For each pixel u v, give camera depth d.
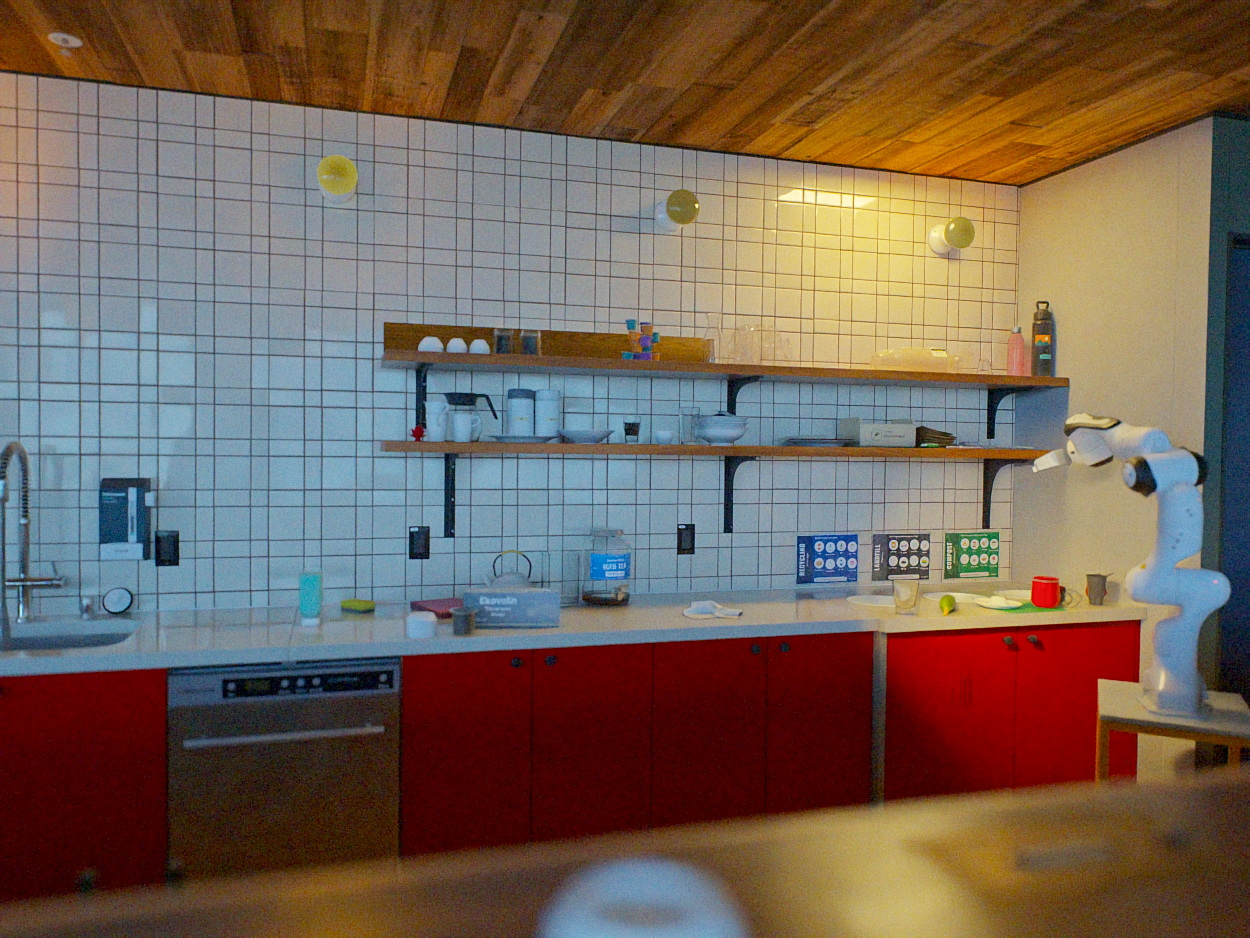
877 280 3.717
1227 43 2.535
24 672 2.307
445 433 2.994
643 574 3.464
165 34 2.564
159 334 2.969
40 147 2.857
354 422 3.149
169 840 2.425
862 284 3.697
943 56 2.642
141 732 2.410
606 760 2.780
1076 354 3.605
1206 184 3.068
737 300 3.544
